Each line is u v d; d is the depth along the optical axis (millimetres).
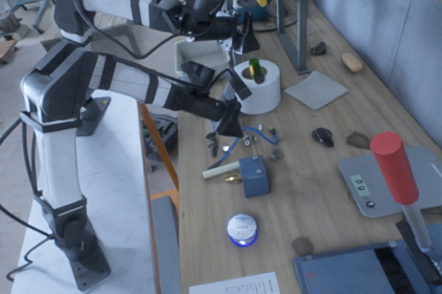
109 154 911
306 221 690
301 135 876
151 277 627
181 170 862
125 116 1030
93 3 713
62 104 485
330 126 881
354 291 540
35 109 519
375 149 298
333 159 797
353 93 963
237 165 817
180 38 1445
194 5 667
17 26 4359
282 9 1225
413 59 803
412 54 803
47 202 589
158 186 2023
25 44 4191
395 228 644
